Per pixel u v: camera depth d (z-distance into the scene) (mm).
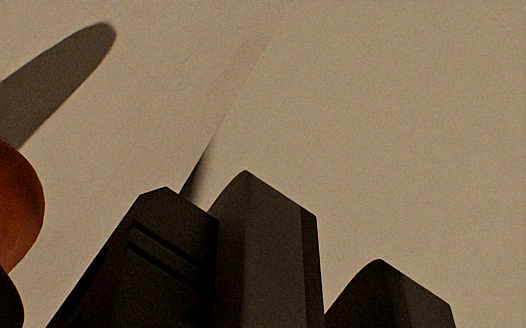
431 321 119
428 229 412
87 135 273
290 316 102
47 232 283
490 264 405
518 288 402
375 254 419
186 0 271
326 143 424
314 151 426
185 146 308
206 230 118
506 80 401
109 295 101
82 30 249
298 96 428
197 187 443
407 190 414
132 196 303
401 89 414
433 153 411
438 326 119
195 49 286
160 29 270
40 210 232
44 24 239
